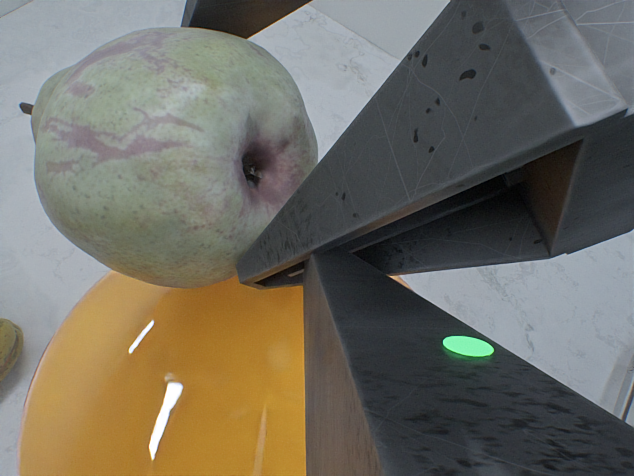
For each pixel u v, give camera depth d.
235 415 0.172
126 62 0.112
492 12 0.059
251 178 0.129
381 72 0.658
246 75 0.121
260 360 0.182
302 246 0.099
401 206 0.074
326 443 0.064
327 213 0.091
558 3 0.055
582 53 0.053
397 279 0.221
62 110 0.113
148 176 0.108
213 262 0.124
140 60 0.113
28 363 0.418
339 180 0.087
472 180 0.065
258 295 0.194
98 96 0.110
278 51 0.645
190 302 0.189
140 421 0.166
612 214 0.089
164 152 0.107
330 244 0.093
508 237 0.111
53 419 0.169
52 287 0.451
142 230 0.112
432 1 0.590
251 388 0.177
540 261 0.554
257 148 0.126
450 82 0.065
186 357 0.178
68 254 0.469
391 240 0.122
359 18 0.667
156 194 0.109
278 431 0.171
